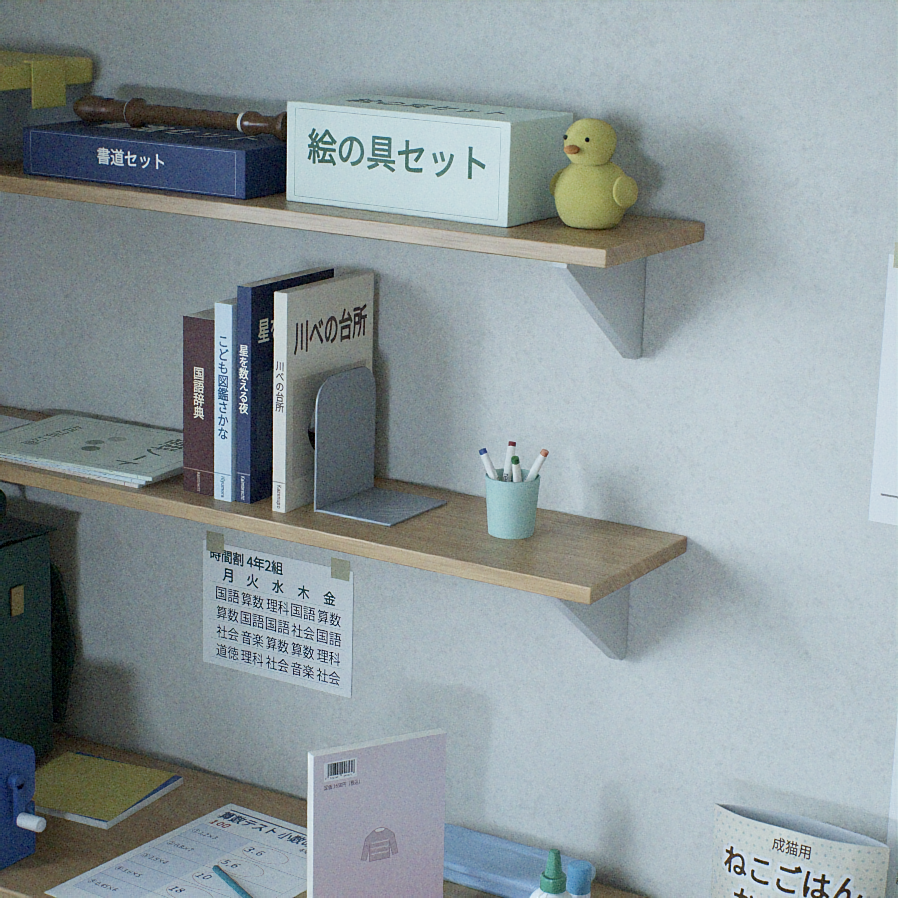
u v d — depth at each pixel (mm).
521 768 2438
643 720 2345
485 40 2281
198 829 2503
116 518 2671
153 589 2663
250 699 2619
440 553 2189
